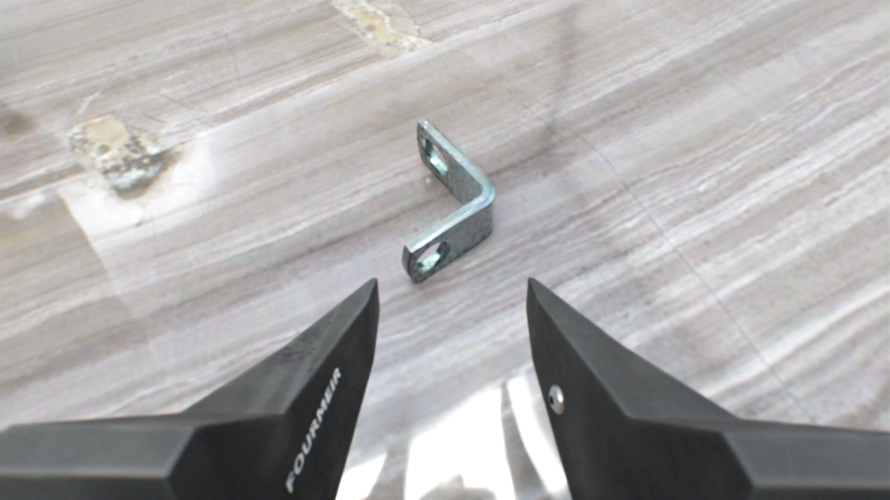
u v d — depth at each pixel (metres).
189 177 0.214
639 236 0.185
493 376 0.161
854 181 0.192
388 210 0.198
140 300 0.184
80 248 0.198
